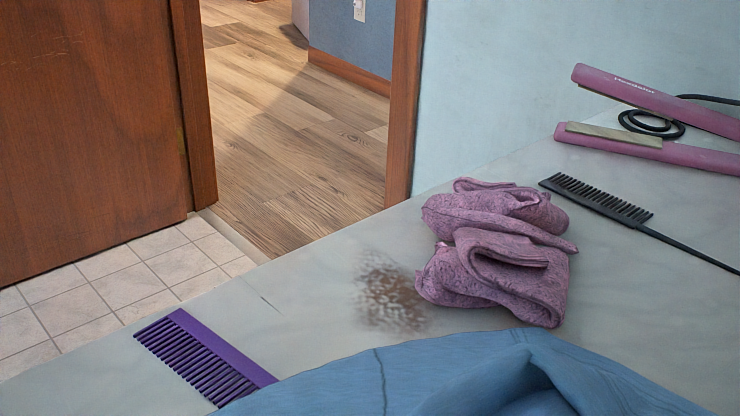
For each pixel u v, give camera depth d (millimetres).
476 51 961
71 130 1657
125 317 1652
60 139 1648
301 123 2661
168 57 1796
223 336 420
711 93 731
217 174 2281
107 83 1668
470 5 941
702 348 430
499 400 363
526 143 949
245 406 367
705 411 383
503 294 433
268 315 439
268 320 435
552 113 898
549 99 894
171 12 1738
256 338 420
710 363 419
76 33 1565
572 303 463
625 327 444
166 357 401
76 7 1540
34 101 1566
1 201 1615
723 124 615
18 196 1638
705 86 733
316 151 2460
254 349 412
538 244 523
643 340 434
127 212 1867
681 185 616
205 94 1931
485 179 609
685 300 472
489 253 427
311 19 3155
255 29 3674
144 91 1745
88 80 1632
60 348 1552
